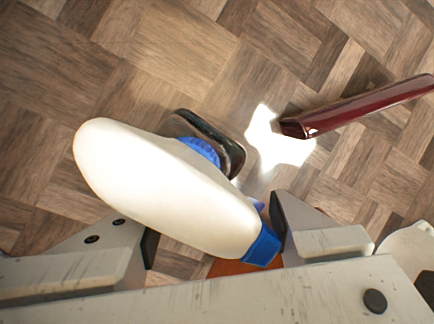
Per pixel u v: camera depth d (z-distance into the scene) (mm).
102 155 74
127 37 286
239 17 320
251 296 58
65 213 293
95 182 72
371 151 415
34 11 258
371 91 297
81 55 275
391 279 69
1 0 249
